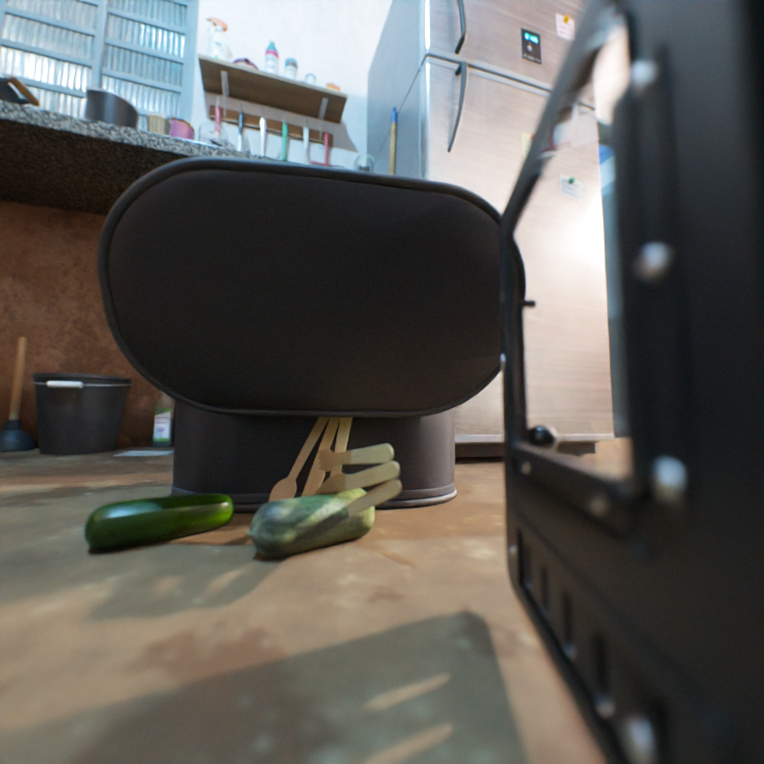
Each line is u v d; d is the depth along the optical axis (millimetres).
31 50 1561
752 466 74
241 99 1760
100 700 182
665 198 98
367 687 193
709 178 85
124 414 1497
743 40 77
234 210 391
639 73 105
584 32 150
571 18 1386
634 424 107
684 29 93
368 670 206
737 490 77
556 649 182
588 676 150
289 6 1883
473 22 1241
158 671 203
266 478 538
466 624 252
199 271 410
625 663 123
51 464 985
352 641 232
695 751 88
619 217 115
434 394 512
